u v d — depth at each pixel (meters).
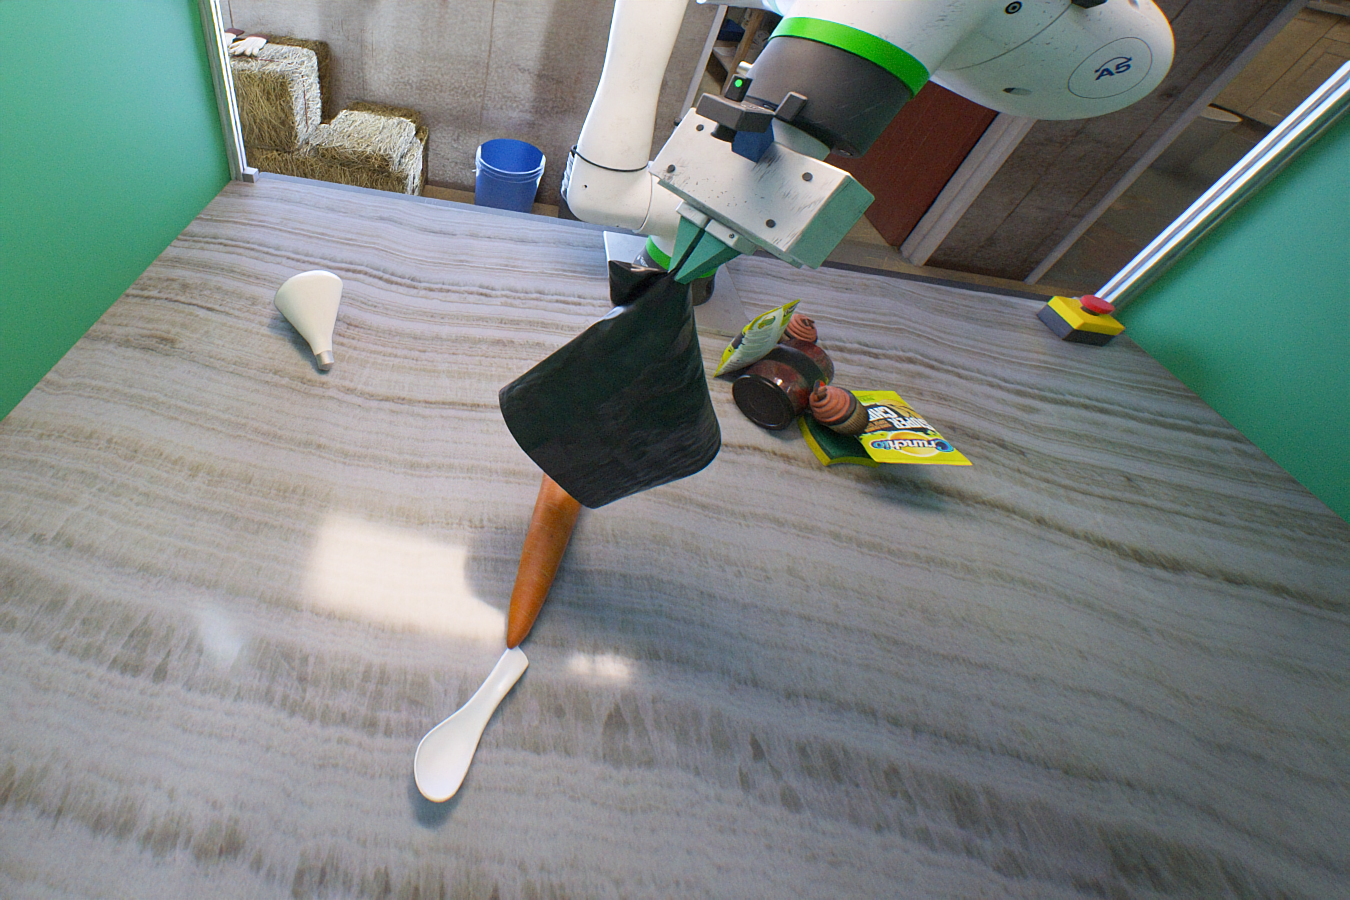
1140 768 0.518
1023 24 0.344
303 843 0.452
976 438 0.810
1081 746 0.529
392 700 0.530
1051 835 0.478
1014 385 0.898
